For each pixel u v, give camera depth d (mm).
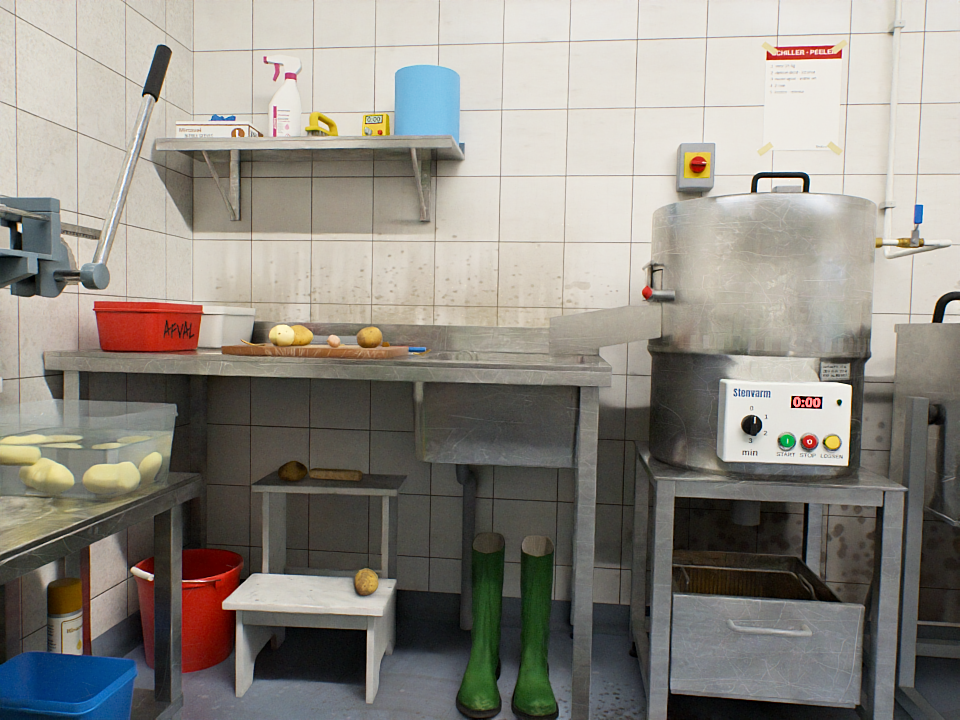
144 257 2098
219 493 2385
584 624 1596
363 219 2281
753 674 1617
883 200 2089
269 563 1989
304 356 1689
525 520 2263
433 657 2049
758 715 1776
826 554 2155
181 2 2257
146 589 1908
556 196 2204
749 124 2125
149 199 2115
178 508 1481
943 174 2066
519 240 2224
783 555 1982
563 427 1632
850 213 1543
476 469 2274
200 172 2340
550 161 2201
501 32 2201
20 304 1629
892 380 2109
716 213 1581
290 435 2345
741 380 1549
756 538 2178
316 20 2270
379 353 1676
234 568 1990
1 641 1518
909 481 1739
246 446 2365
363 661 2016
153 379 2161
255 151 2170
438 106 2017
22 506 1218
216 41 2313
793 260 1525
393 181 2264
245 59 2304
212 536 2395
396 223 2269
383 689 1863
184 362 1651
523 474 2257
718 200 1577
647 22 2147
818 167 2107
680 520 2204
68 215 1777
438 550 2302
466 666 1999
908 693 1728
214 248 2347
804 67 2096
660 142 2158
